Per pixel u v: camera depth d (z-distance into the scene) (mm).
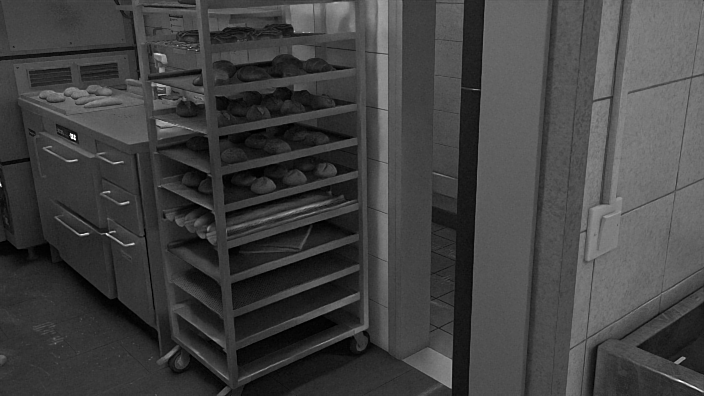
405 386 2566
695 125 1208
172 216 2495
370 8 2428
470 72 1094
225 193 2353
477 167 1079
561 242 1001
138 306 2799
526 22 953
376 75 2480
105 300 3292
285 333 2956
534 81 964
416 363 2714
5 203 3590
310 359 2755
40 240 3722
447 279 3438
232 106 2345
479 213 1097
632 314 1221
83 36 3618
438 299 3236
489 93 1029
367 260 2631
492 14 993
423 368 2679
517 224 1043
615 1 949
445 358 2745
